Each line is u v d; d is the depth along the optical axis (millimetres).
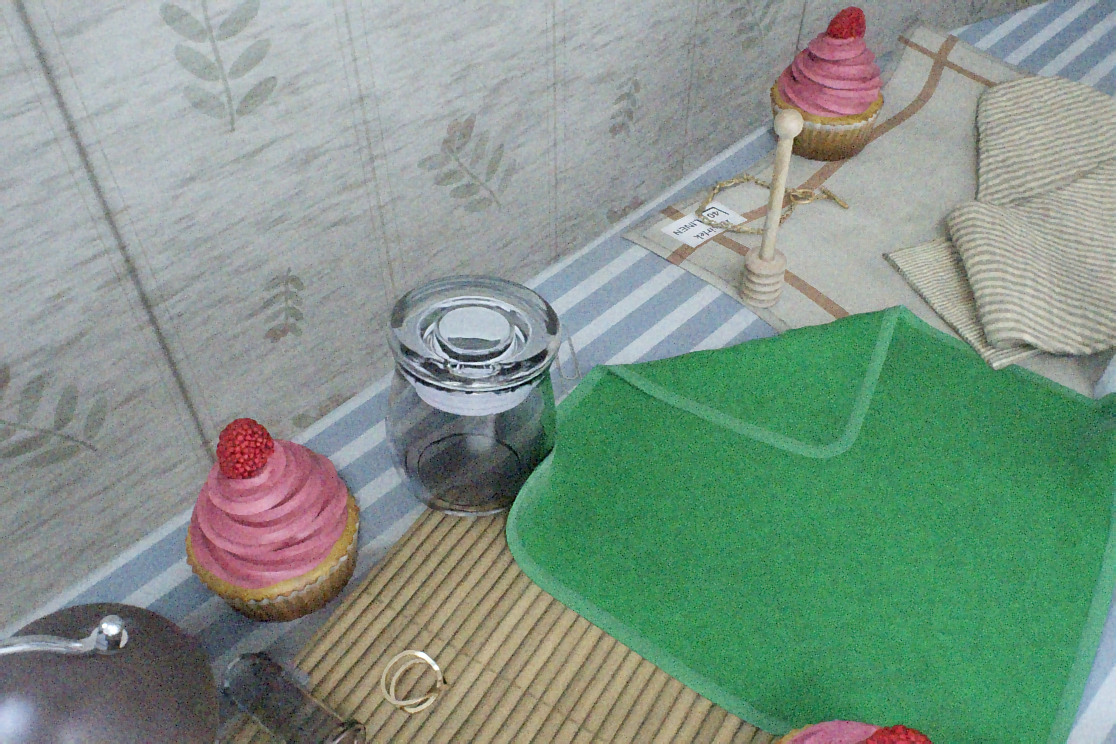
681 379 460
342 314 549
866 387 456
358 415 452
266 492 345
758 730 345
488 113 550
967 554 397
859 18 544
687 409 449
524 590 384
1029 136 590
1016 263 483
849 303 497
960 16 971
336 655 366
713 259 523
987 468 425
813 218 546
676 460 430
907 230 538
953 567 393
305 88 452
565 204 650
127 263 432
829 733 296
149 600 387
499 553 395
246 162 450
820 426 442
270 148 455
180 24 392
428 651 367
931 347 475
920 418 445
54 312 419
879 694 353
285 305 514
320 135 472
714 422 444
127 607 234
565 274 517
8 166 372
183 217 441
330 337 552
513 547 386
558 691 355
